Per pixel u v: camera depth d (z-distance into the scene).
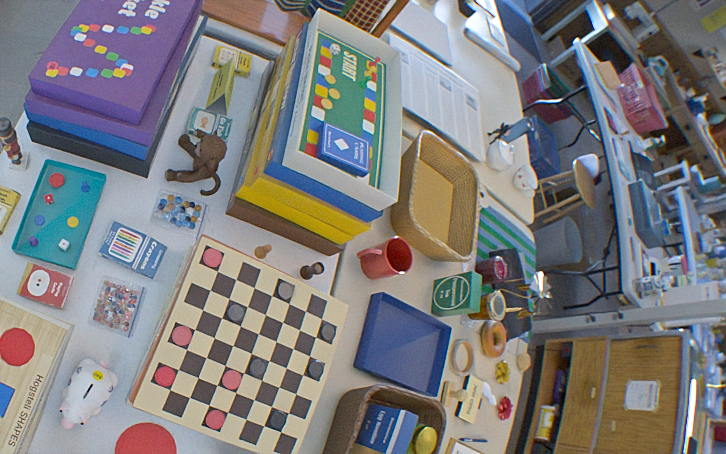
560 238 1.277
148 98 0.581
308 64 0.534
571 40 1.746
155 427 0.682
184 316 0.601
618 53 1.415
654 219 0.740
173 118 0.776
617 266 0.927
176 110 0.779
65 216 0.734
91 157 0.743
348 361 0.709
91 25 0.583
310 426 0.689
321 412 0.693
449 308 0.666
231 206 0.703
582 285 1.546
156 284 0.723
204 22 0.694
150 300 0.719
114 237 0.709
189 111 0.780
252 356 0.594
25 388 0.589
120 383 0.695
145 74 0.569
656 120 0.777
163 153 0.763
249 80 0.798
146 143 0.636
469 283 0.617
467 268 0.747
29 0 1.682
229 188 0.755
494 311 0.641
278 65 0.688
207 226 0.742
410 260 0.652
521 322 0.705
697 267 0.827
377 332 0.716
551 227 1.359
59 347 0.605
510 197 0.787
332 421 0.690
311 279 0.732
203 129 0.753
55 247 0.725
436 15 0.891
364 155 0.524
